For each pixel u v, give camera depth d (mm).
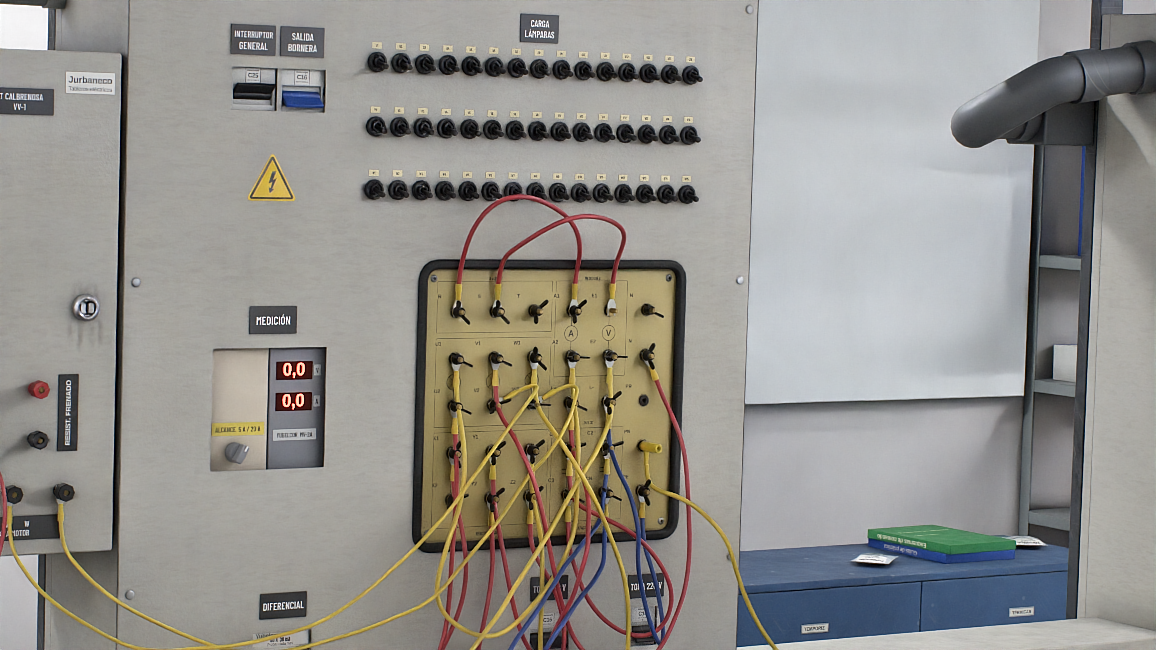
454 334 3292
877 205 7225
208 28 3102
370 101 3210
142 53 3064
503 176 3307
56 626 3237
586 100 3358
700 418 3474
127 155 3064
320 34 3170
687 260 3448
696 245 3453
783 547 7205
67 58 3021
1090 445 4052
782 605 6515
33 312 3021
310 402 3209
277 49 3146
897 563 6861
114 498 3097
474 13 3271
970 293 7401
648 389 3436
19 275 3010
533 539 3359
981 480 7524
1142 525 3966
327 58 3179
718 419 3488
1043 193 7564
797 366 7131
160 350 3100
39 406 3032
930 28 7272
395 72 3224
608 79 3365
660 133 3411
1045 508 7646
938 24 7284
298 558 3205
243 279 3145
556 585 3295
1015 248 7469
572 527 3331
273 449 3190
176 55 3085
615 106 3379
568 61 3341
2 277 3001
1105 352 4024
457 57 3264
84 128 3036
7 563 6137
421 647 3295
